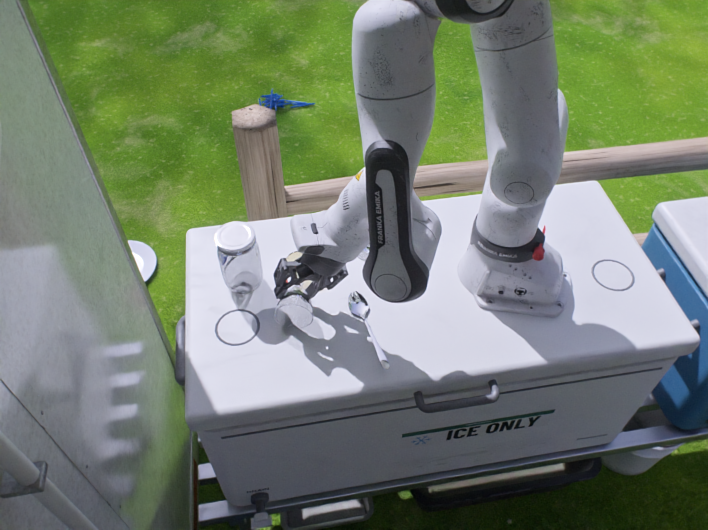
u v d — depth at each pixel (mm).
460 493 1637
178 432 1641
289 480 1304
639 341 1134
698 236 1364
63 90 1044
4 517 671
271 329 1146
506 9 757
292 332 1142
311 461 1249
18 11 902
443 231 1315
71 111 1071
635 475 1851
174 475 1527
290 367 1093
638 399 1300
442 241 1296
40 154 910
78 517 762
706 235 1367
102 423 1031
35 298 824
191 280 1223
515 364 1102
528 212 1040
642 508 1788
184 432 1723
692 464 1875
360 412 1121
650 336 1142
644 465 1778
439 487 1819
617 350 1124
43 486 665
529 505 1790
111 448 1062
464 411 1196
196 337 1134
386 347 1122
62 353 894
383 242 860
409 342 1129
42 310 842
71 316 950
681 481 1840
